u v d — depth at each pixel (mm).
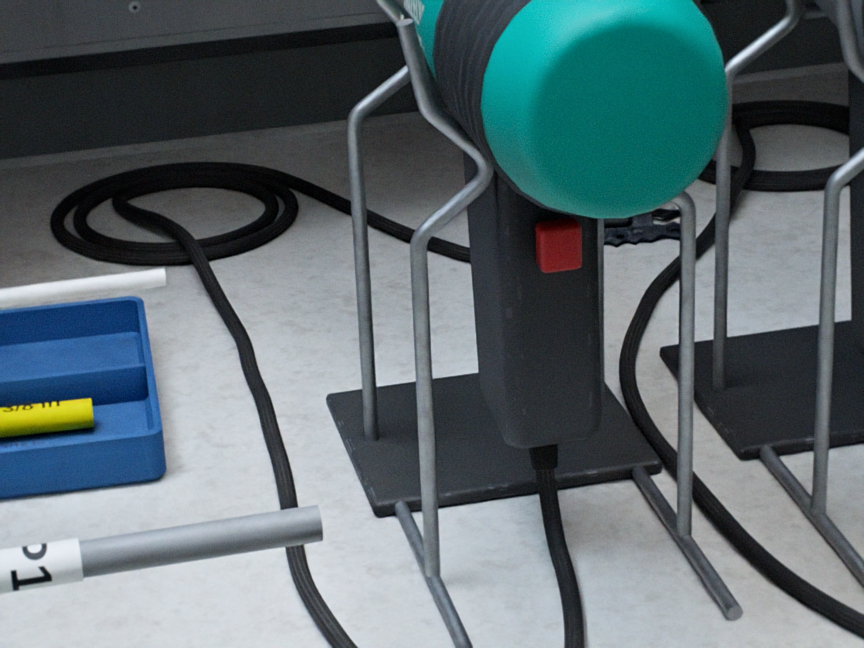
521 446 716
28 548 554
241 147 1129
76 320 901
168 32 1029
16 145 1130
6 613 719
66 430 832
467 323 916
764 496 771
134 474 794
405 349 895
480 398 838
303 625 705
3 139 1127
